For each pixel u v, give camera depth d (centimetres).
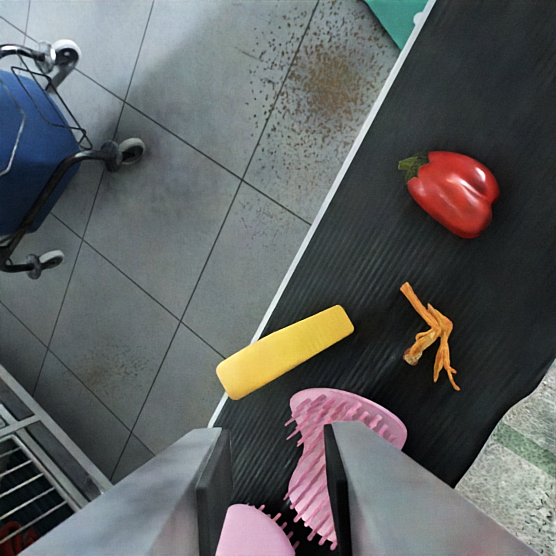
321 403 32.0
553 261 26.9
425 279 30.4
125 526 6.6
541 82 26.0
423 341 29.4
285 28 98.8
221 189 112.5
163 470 8.8
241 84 105.7
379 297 32.1
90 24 125.0
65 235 142.5
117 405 142.2
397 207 30.6
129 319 134.4
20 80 110.3
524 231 27.3
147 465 9.1
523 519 29.2
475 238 28.6
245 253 111.8
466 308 29.5
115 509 7.2
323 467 31.6
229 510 37.6
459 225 26.6
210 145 112.2
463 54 27.6
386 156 30.5
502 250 28.0
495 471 29.4
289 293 35.5
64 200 140.4
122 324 136.1
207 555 8.5
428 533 5.9
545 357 27.8
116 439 144.6
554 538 28.7
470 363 29.8
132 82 121.0
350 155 32.0
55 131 112.3
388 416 29.7
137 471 8.8
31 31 135.9
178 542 7.2
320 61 96.1
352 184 31.9
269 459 38.7
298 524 38.2
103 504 7.4
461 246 29.1
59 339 151.2
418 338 29.6
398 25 86.7
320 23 95.0
